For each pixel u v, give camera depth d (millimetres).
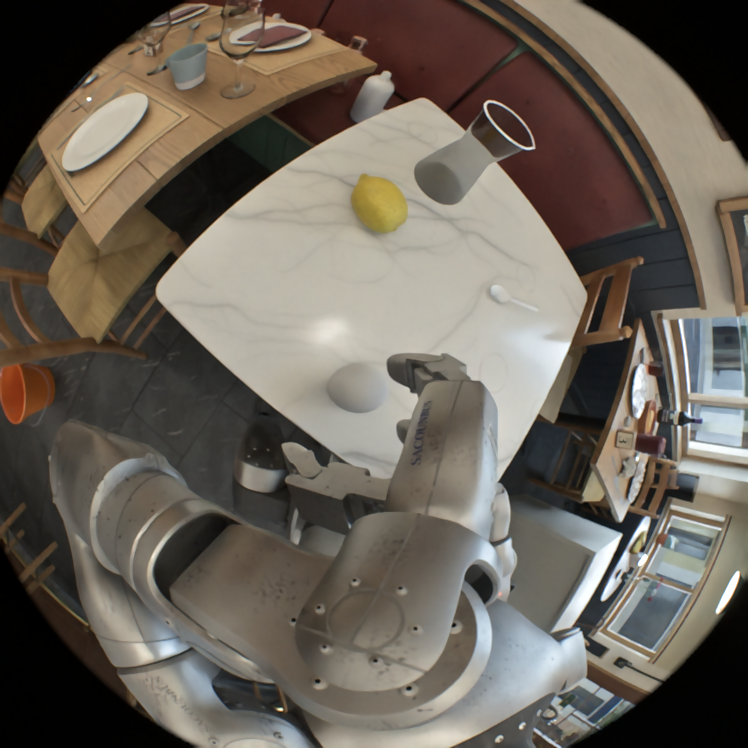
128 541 56
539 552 1066
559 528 1059
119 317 798
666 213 470
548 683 79
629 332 489
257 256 346
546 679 82
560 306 574
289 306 366
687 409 1001
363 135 390
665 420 920
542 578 982
